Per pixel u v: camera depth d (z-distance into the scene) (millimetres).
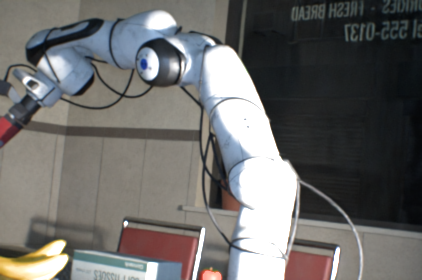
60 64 2050
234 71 1726
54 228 4289
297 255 2536
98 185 4102
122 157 4008
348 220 1661
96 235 4072
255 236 1679
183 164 3732
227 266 3497
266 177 1607
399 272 2965
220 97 1712
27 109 2153
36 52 2027
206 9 3742
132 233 2956
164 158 3817
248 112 1704
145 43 1773
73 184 4232
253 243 1672
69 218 4224
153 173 3854
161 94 3876
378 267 3023
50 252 1841
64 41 1977
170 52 1748
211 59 1731
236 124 1695
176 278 1908
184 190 3710
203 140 3684
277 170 1628
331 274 2437
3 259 1725
